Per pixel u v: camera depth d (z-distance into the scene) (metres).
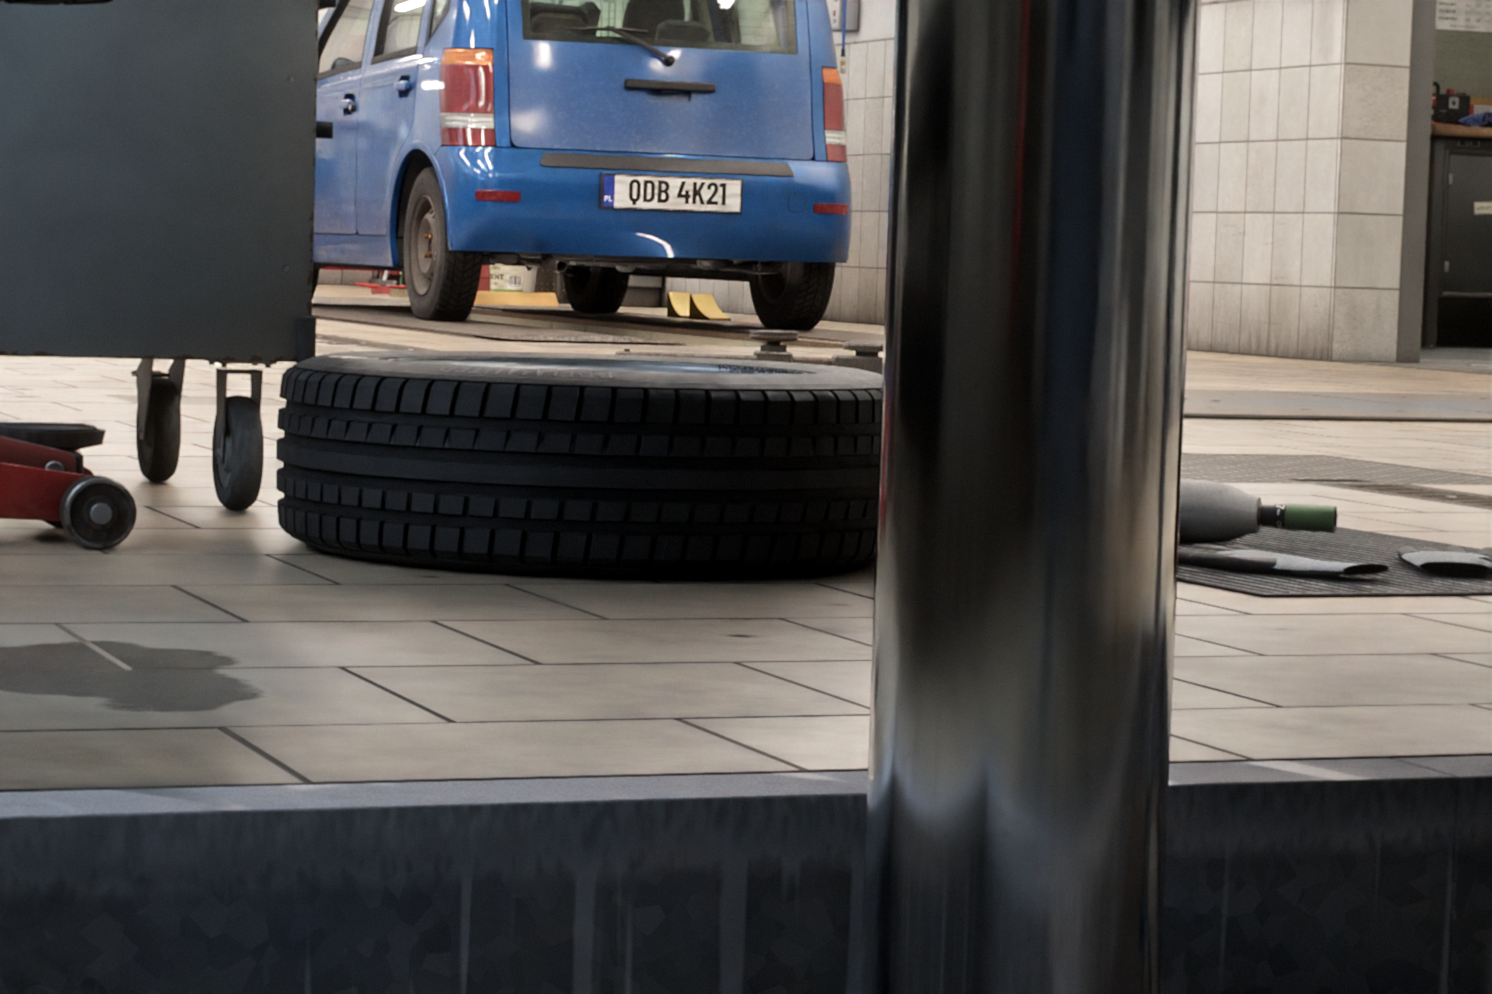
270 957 1.836
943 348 1.337
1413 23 11.627
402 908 1.861
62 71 3.618
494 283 17.876
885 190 15.010
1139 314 1.334
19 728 2.091
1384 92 11.545
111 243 3.650
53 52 3.613
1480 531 4.103
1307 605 3.125
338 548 3.230
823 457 3.203
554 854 1.889
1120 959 1.354
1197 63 1.359
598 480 3.105
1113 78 1.319
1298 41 11.762
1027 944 1.339
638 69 12.386
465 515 3.132
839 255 12.751
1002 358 1.326
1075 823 1.339
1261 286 11.985
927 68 1.340
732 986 1.933
